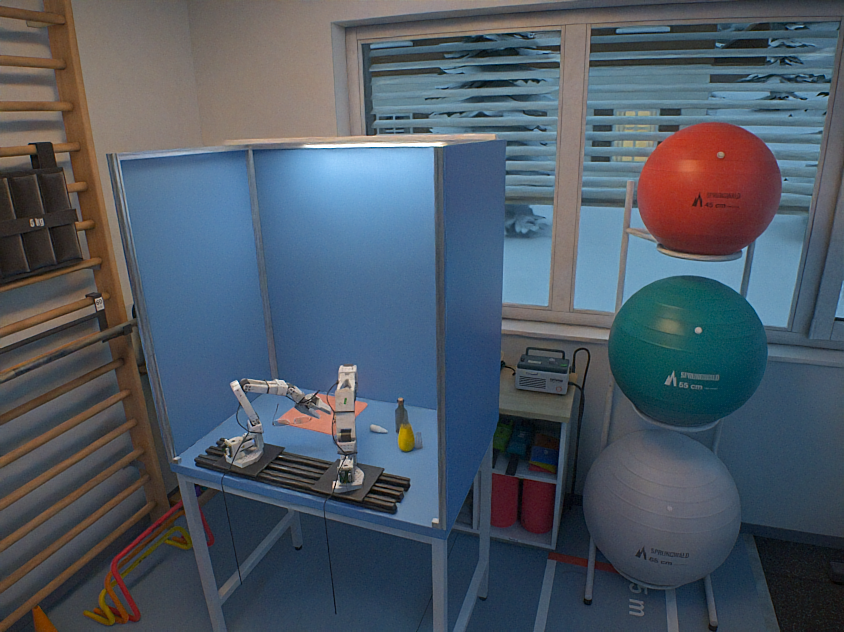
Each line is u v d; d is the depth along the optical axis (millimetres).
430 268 1828
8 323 1908
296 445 1789
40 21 1758
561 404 2215
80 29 2049
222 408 1928
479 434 1640
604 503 2057
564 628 2030
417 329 1919
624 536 1977
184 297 1704
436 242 1150
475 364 1501
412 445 1738
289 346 2142
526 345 2543
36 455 2051
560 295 2545
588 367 2339
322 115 2513
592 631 2011
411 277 1863
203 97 2691
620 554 2015
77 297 2175
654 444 2078
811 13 1881
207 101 2691
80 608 2123
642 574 2002
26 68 1867
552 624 2049
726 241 1642
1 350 1753
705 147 1589
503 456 2417
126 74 2284
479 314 1489
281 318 2111
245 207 1944
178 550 2453
